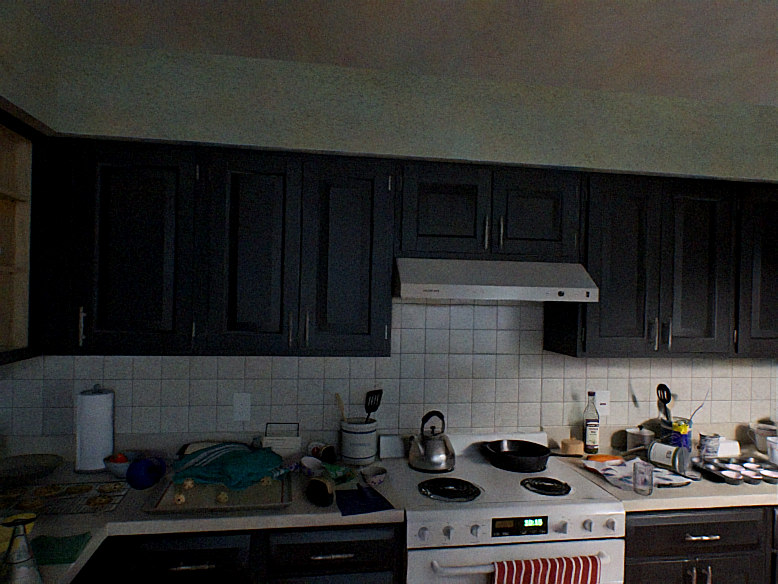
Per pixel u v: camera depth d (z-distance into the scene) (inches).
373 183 79.51
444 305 94.52
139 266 74.28
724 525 76.33
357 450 84.93
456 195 81.63
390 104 78.47
